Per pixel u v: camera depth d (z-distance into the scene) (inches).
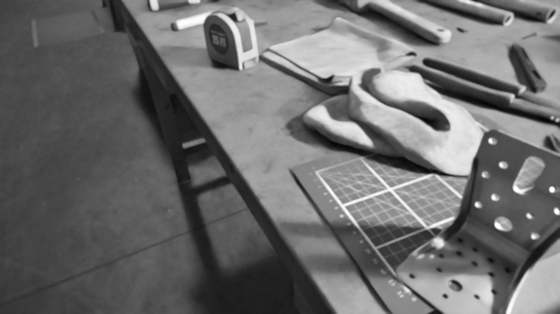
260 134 16.35
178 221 58.97
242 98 18.95
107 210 61.65
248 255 53.19
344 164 14.33
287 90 19.39
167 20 29.35
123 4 34.36
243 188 14.42
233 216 59.24
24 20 146.47
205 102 18.81
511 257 10.50
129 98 91.81
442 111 14.01
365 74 17.72
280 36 25.48
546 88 18.28
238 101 18.73
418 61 21.36
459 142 14.19
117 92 94.63
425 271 10.40
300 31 26.05
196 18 27.72
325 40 23.91
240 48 20.82
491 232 10.84
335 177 13.76
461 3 27.11
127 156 73.10
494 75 19.60
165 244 55.47
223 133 16.55
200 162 70.51
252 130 16.63
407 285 10.14
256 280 49.93
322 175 13.89
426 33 22.98
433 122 15.00
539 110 16.04
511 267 10.37
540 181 9.08
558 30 23.97
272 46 23.42
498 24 25.29
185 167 64.52
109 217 60.37
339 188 13.29
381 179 13.56
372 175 13.75
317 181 13.64
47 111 88.68
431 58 19.93
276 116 17.45
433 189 13.03
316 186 13.43
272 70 21.35
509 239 10.47
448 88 18.37
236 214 59.55
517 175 9.47
